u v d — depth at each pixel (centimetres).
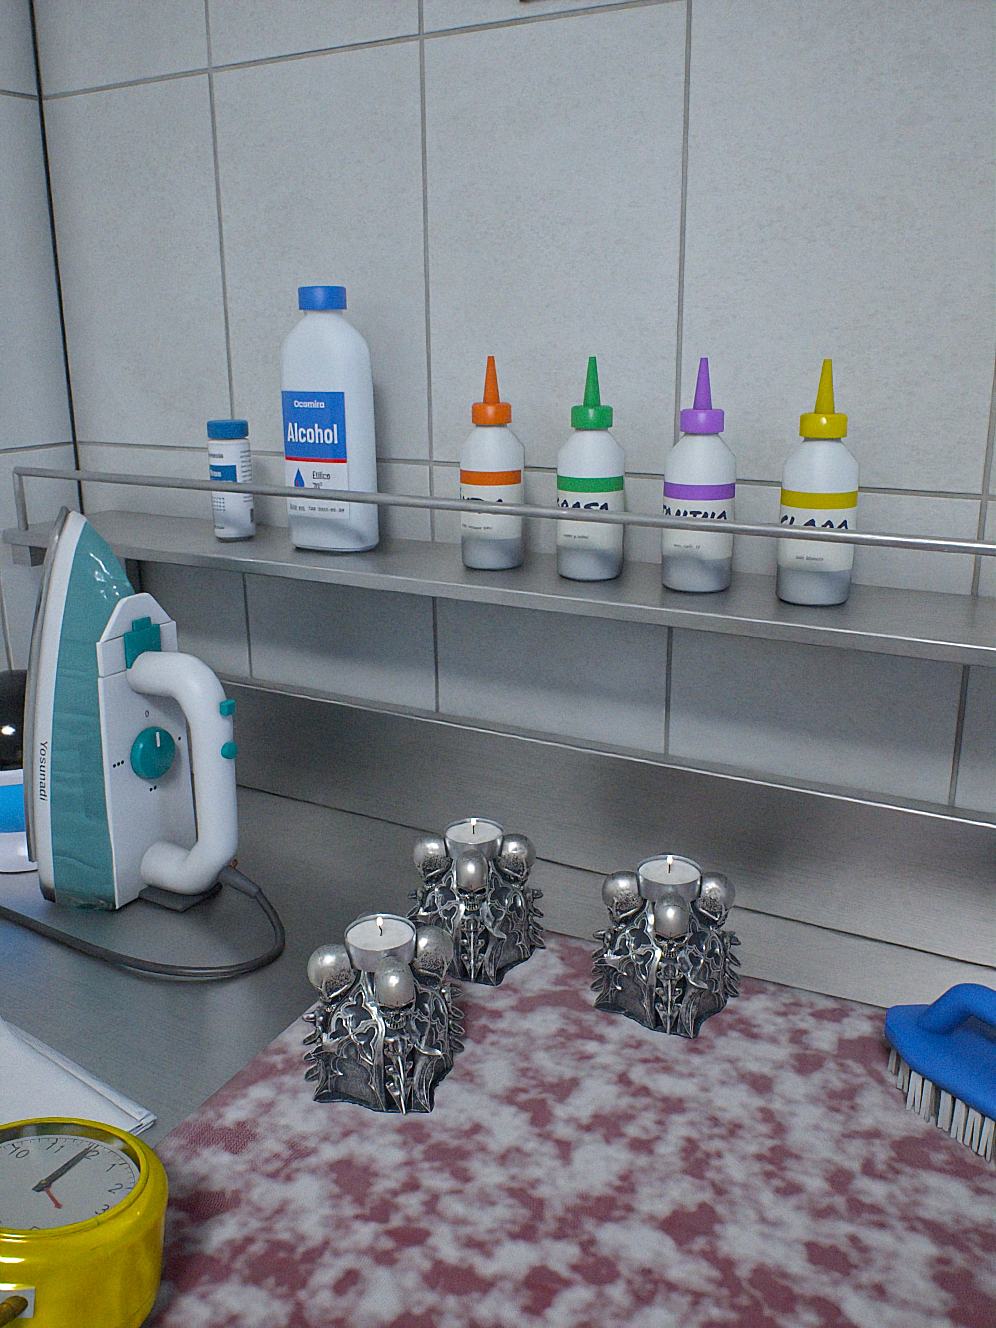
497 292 82.2
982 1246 51.4
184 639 107.0
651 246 75.7
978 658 60.0
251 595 101.3
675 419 78.0
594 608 70.7
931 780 75.1
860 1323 47.5
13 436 101.9
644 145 74.3
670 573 72.2
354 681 97.8
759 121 70.3
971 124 64.6
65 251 102.4
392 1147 58.4
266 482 97.2
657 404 78.2
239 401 96.6
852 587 73.0
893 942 76.9
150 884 84.1
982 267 66.2
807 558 67.3
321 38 84.1
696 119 72.2
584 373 80.3
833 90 67.8
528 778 88.5
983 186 65.1
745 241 72.6
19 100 97.7
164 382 100.3
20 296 100.6
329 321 81.5
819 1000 70.6
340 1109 61.2
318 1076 64.0
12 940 78.6
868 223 68.7
